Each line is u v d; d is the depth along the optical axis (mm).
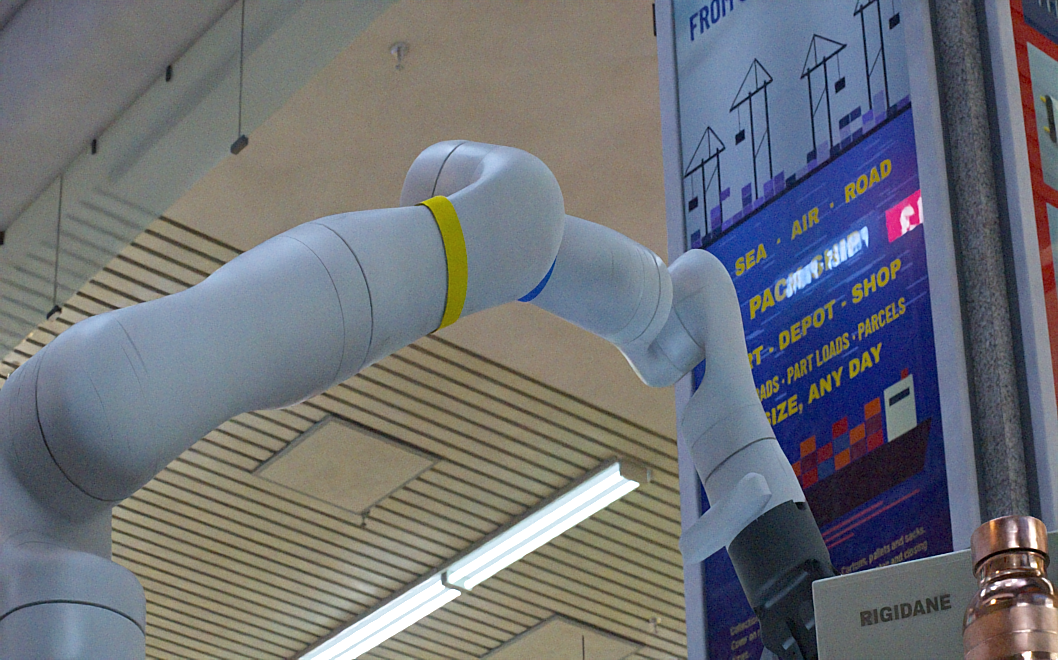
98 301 9314
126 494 1472
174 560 11153
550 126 8370
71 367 1441
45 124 8342
